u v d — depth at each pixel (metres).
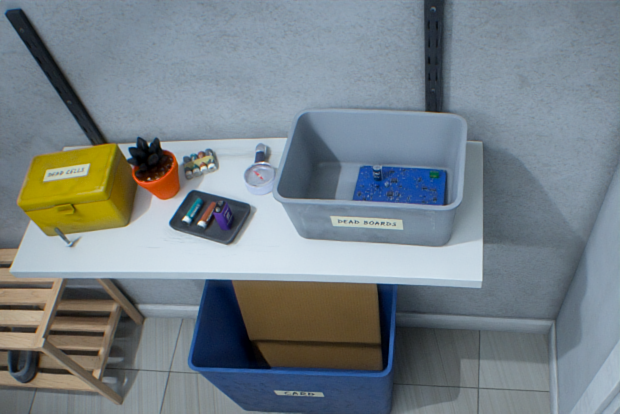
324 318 1.447
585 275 1.245
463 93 0.886
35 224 0.945
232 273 0.888
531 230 1.214
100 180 0.855
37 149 1.028
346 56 0.830
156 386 1.596
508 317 1.578
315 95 0.906
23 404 1.583
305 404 1.463
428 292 1.489
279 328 1.483
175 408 1.568
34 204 0.849
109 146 0.885
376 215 0.817
